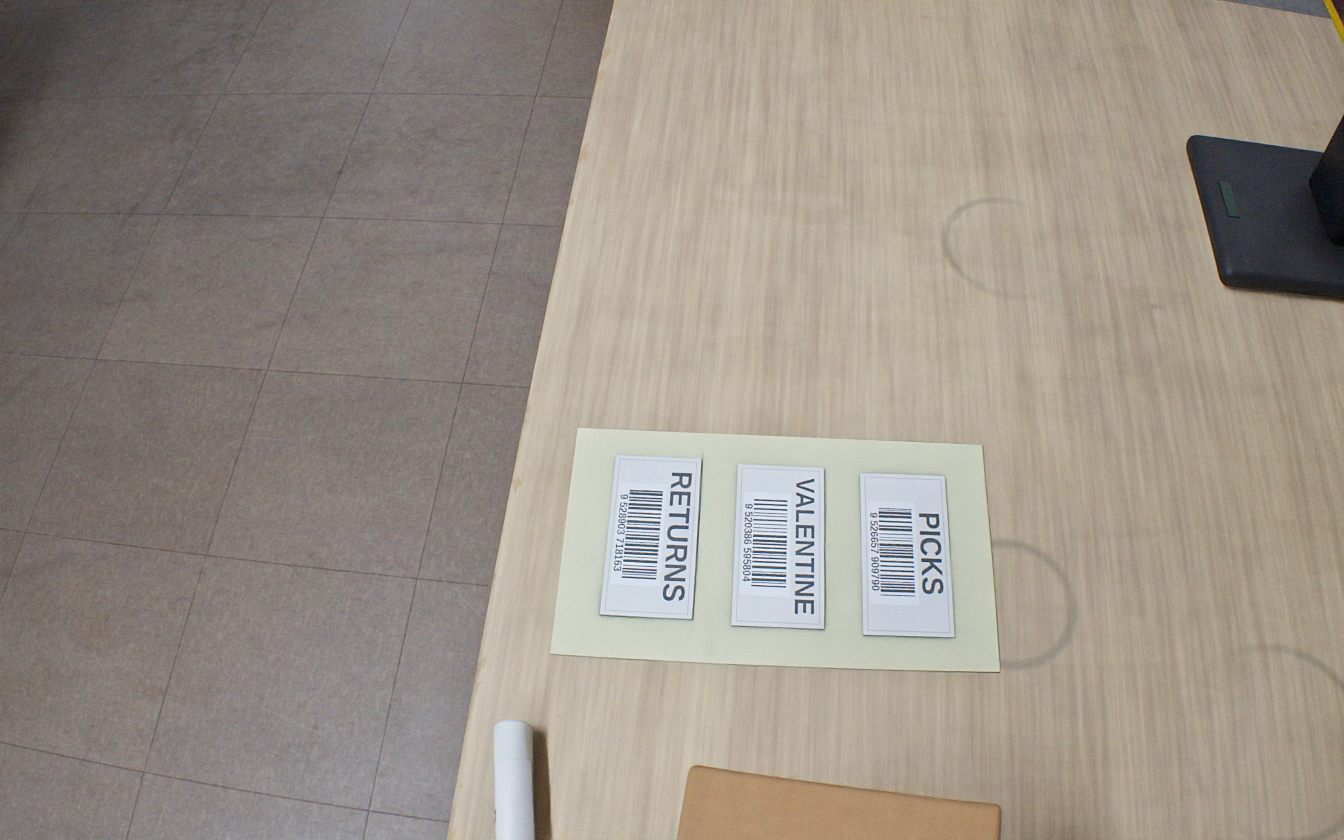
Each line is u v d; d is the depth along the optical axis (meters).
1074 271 0.515
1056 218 0.533
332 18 2.066
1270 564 0.430
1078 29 0.616
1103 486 0.452
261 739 1.306
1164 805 0.379
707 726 0.401
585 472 0.459
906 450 0.462
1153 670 0.408
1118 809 0.379
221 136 1.891
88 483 1.506
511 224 1.751
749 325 0.499
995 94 0.583
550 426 0.472
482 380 1.590
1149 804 0.379
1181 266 0.516
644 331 0.498
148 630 1.383
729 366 0.487
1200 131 0.569
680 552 0.437
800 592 0.427
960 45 0.606
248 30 2.060
